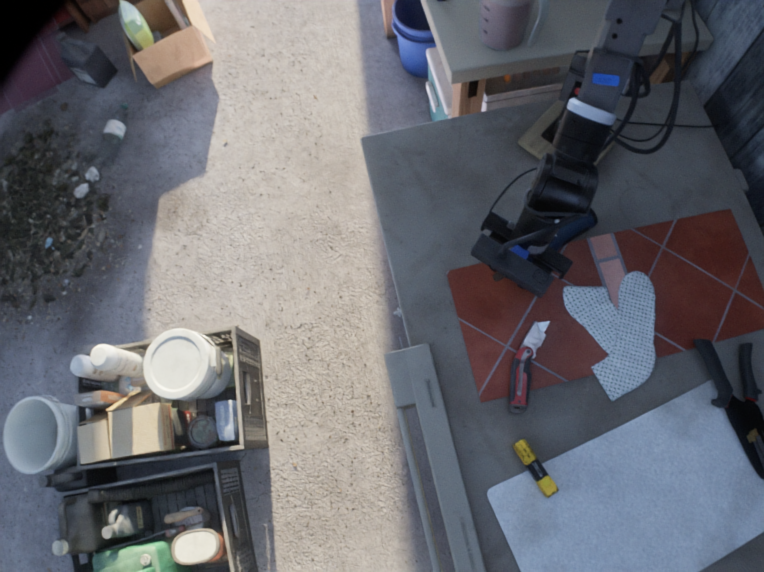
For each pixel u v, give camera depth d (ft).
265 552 4.874
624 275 2.499
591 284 2.490
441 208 2.599
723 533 2.203
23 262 5.603
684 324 2.438
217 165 5.853
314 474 5.041
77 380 4.549
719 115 2.945
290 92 6.073
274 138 5.921
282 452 5.093
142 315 5.442
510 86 3.607
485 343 2.429
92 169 5.780
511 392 2.318
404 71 6.119
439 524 4.920
